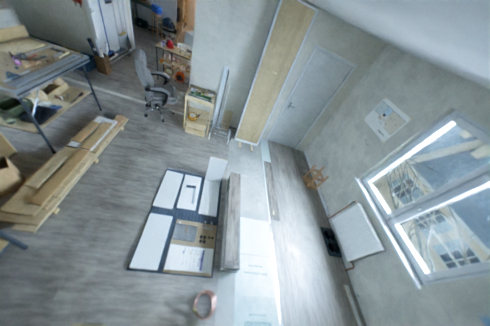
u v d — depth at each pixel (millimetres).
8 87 1691
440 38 727
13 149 2099
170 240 2091
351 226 2620
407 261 1984
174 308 1715
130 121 3128
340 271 2591
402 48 2128
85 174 2260
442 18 497
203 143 3401
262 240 2490
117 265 1780
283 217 2884
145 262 1845
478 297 1448
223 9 2495
